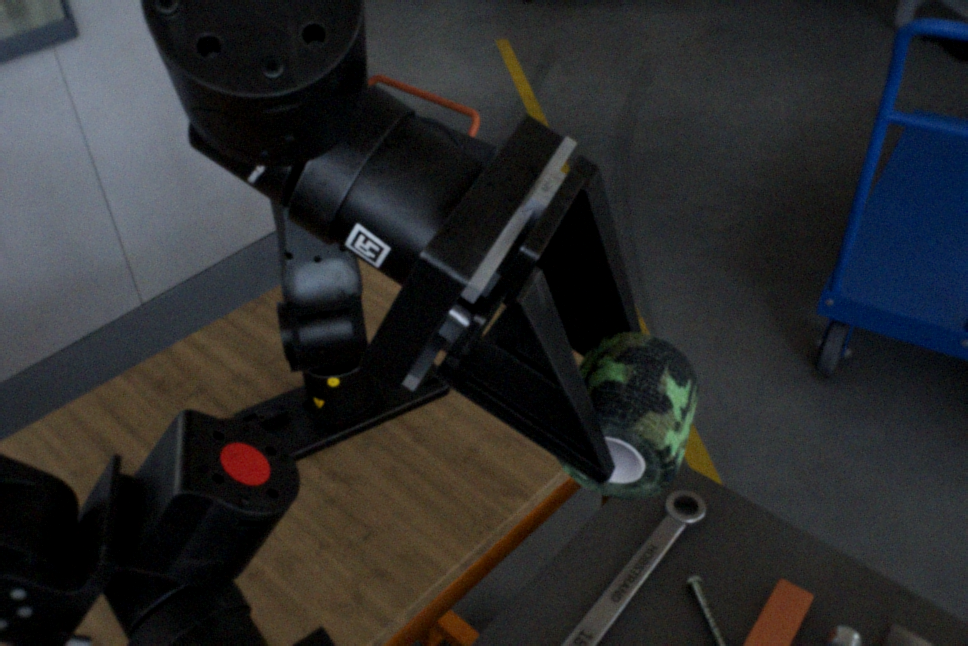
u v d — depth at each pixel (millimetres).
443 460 761
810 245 2471
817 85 3233
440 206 315
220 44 245
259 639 457
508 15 3830
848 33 3586
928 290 1964
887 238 2119
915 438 1916
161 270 1530
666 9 3834
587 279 366
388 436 784
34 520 418
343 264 674
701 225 2561
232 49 242
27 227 1316
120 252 1454
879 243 2105
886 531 1733
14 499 420
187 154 1475
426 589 664
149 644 439
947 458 1871
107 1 1269
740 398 2022
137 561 423
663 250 2472
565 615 648
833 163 2808
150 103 1386
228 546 427
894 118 1687
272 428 781
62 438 792
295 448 762
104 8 1270
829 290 1971
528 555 1713
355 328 699
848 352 2029
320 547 695
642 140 2954
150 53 1351
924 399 2004
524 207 320
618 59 3452
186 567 431
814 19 3706
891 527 1740
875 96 3154
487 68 3421
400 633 662
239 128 265
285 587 668
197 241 1563
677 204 2650
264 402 806
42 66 1237
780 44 3521
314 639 448
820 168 2787
